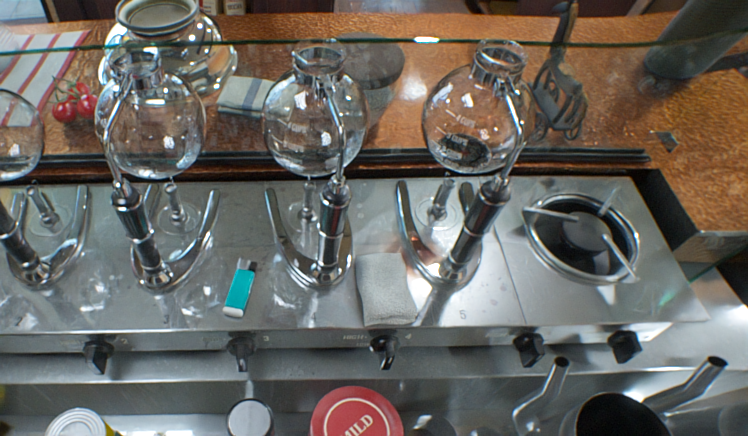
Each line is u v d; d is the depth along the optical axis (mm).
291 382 607
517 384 624
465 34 841
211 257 601
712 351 612
